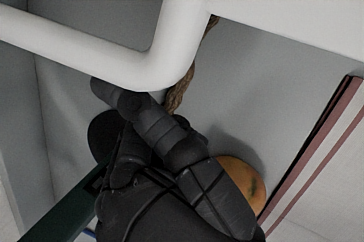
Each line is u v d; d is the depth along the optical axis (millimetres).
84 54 74
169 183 93
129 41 252
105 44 74
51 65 309
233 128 258
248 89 231
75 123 348
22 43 80
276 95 224
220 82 238
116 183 93
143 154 104
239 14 54
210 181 91
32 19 79
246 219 90
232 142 267
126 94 103
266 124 242
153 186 90
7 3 254
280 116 233
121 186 93
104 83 106
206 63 234
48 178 440
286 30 52
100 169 278
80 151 376
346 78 194
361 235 258
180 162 96
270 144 251
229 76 232
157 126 100
